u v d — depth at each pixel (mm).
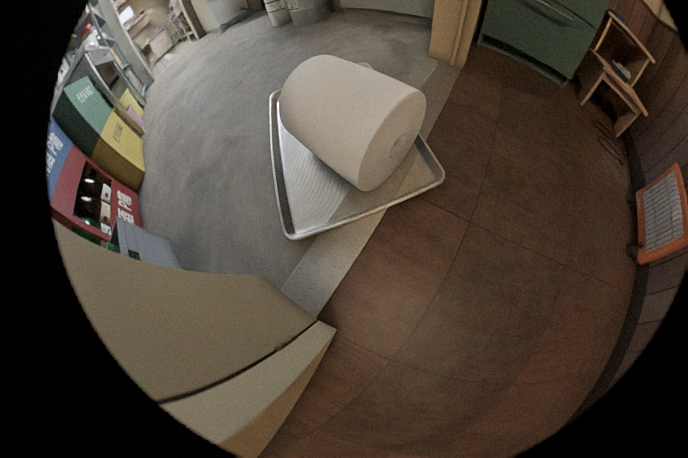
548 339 157
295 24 895
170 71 1098
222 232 324
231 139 460
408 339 223
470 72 565
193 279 120
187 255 284
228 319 110
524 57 602
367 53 635
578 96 528
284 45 753
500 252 288
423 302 258
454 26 465
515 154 395
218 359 52
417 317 245
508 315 219
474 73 563
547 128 436
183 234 311
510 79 555
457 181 370
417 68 572
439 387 155
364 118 224
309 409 119
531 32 473
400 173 382
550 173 361
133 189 351
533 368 123
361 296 270
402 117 254
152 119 636
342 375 182
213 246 305
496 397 103
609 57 369
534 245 282
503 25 530
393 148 327
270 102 488
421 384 165
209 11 1111
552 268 247
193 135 491
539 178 357
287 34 839
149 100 846
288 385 67
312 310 253
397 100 225
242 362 67
